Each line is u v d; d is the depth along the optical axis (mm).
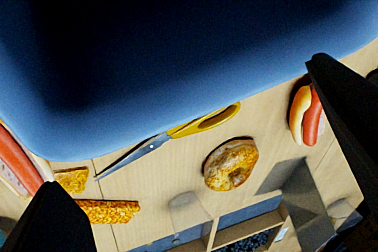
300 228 694
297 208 704
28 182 391
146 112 216
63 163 450
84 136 212
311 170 751
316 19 226
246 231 945
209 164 552
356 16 223
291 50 223
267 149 612
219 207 730
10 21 181
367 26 222
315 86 58
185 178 589
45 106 200
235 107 470
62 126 207
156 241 857
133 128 216
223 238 936
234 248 979
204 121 483
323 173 787
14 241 62
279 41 224
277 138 595
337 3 227
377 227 4844
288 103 527
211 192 663
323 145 678
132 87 219
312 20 226
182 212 685
